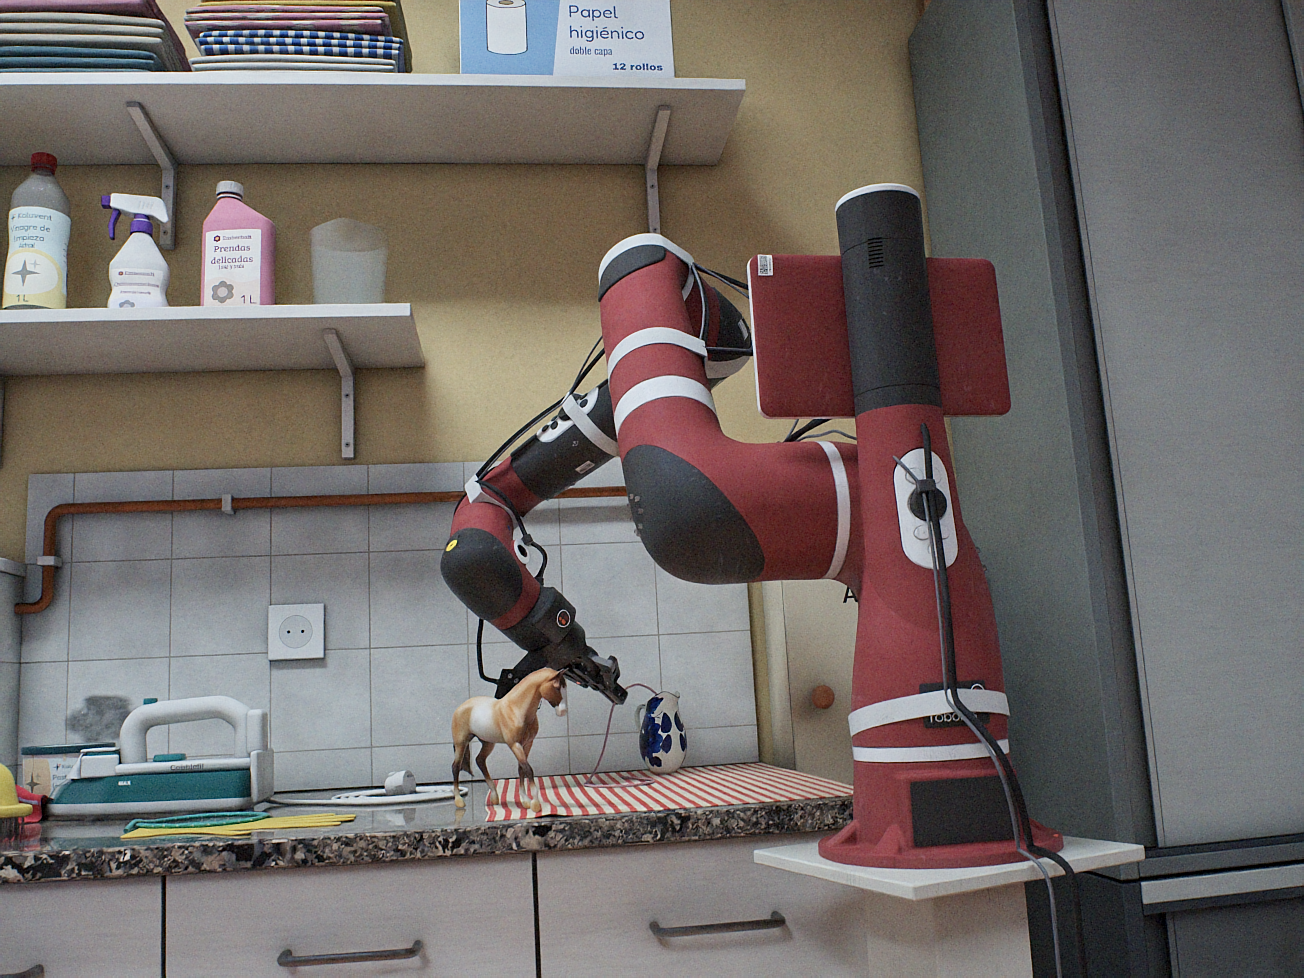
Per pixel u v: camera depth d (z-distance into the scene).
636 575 1.758
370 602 1.697
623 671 1.727
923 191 1.961
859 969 1.135
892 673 0.932
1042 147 1.540
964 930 0.891
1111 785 1.384
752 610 1.782
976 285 1.080
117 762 1.343
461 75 1.617
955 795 0.889
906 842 0.882
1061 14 1.614
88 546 1.657
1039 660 1.569
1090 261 1.543
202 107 1.626
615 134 1.787
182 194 1.786
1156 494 1.490
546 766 1.686
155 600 1.655
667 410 1.074
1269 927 1.399
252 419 1.734
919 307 1.006
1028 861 0.861
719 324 1.362
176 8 1.844
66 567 1.647
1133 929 1.353
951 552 0.954
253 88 1.585
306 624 1.668
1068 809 1.494
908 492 0.965
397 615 1.698
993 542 1.710
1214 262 1.570
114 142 1.707
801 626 1.641
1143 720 1.430
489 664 1.703
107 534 1.664
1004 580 1.676
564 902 1.110
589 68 1.672
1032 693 1.593
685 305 1.230
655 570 1.763
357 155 1.804
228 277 1.602
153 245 1.618
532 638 1.453
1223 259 1.573
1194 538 1.485
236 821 1.191
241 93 1.596
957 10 1.769
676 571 1.021
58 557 1.632
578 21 1.685
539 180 1.871
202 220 1.783
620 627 1.739
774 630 1.711
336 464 1.739
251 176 1.807
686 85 1.661
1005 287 1.640
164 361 1.672
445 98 1.647
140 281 1.591
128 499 1.677
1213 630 1.464
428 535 1.727
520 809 1.220
